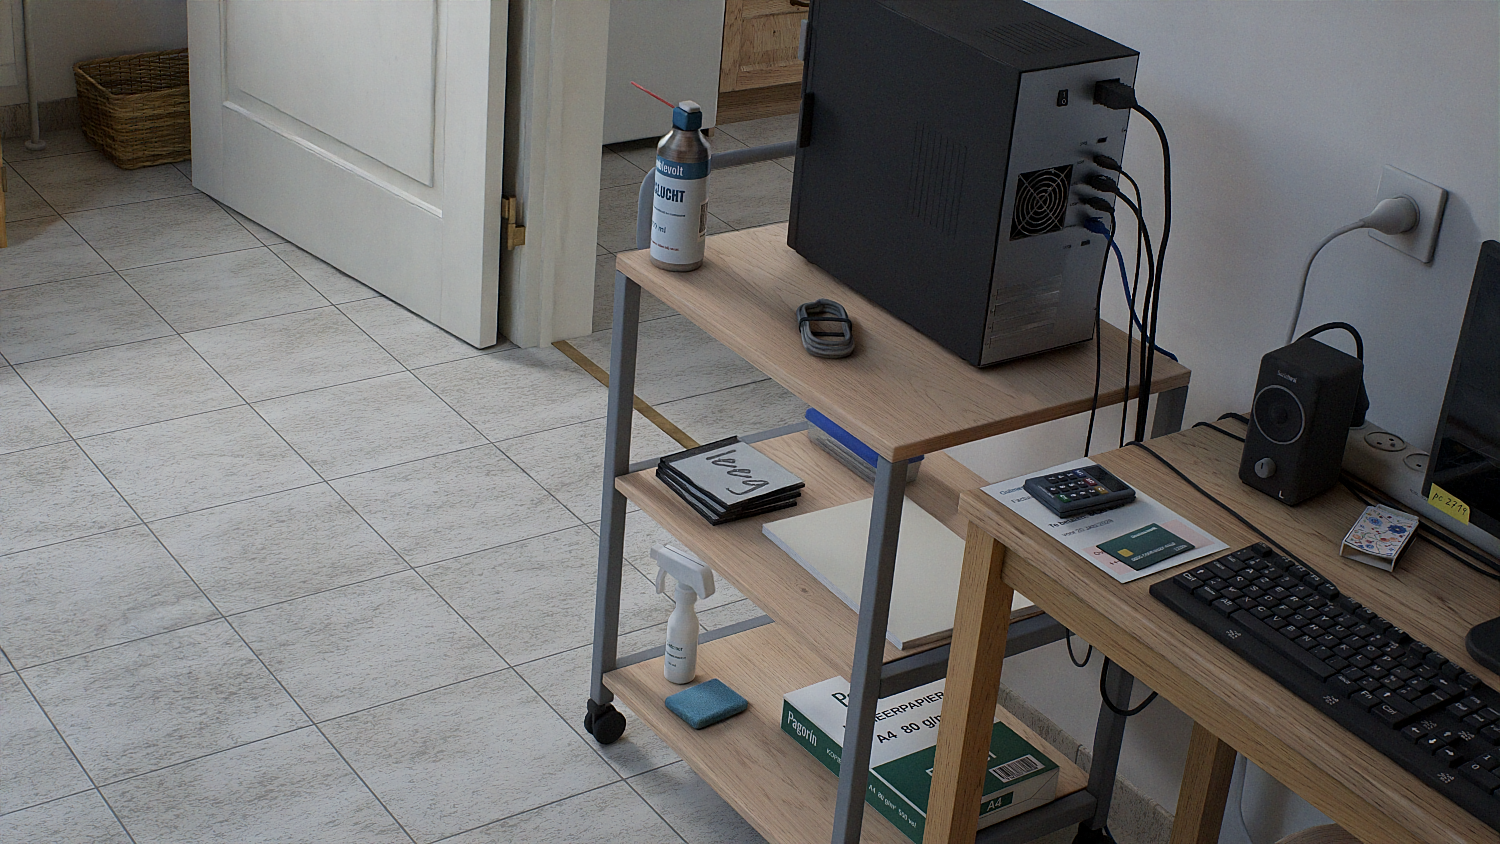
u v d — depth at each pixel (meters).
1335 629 2.127
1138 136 2.814
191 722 3.134
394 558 3.556
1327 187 2.582
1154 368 2.682
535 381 4.134
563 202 4.159
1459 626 2.198
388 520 3.656
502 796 3.045
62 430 3.830
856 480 3.014
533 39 3.983
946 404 2.554
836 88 2.739
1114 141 2.596
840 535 2.859
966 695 2.433
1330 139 2.565
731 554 2.820
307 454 3.826
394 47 4.157
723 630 3.230
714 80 5.196
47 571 3.442
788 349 2.647
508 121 4.109
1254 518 2.356
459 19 3.991
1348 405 2.372
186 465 3.760
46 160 4.866
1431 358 2.509
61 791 2.978
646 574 3.575
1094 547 2.275
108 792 2.984
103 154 4.899
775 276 2.829
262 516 3.635
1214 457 2.471
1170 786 3.005
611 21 4.970
